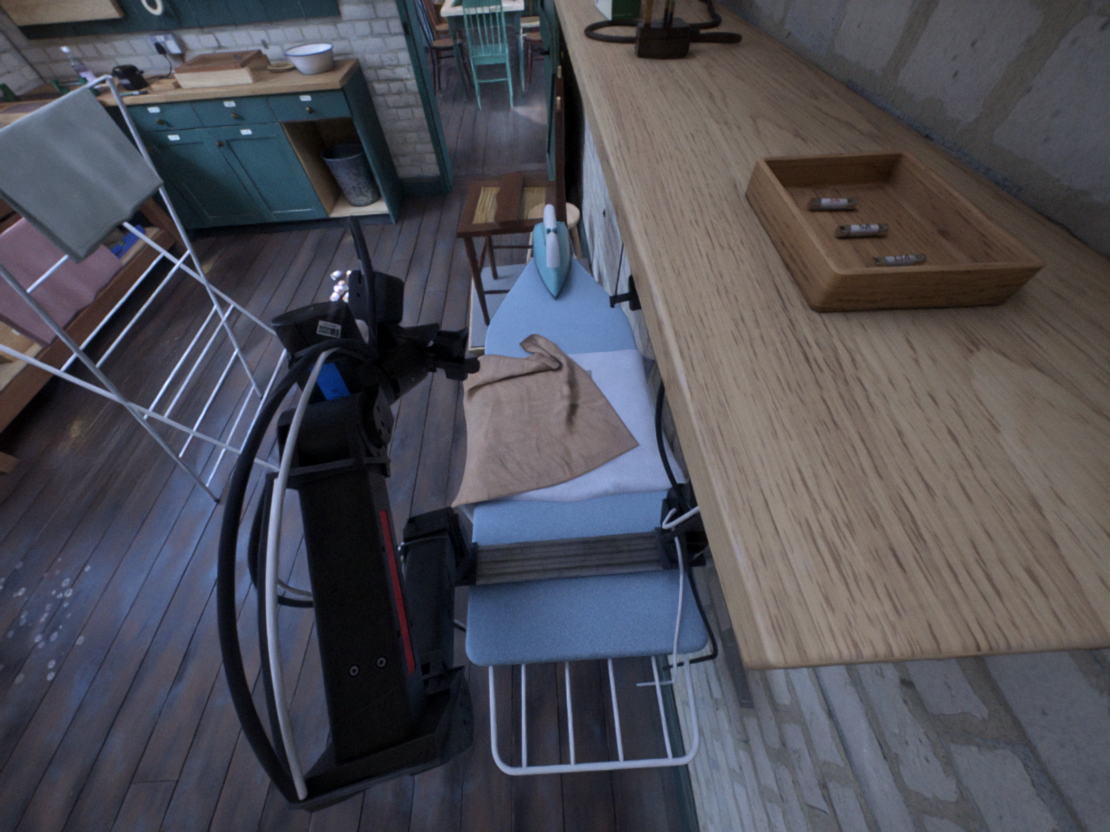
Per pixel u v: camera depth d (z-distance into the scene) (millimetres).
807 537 126
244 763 1212
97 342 2408
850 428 148
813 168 236
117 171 1011
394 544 311
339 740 247
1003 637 108
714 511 140
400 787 1163
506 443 791
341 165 2750
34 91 2493
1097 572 116
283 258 2855
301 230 3075
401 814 1130
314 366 291
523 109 4385
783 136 301
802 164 235
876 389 158
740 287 199
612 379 878
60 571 1590
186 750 1237
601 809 1116
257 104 2393
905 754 348
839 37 366
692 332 182
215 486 1784
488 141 3913
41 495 1800
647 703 1251
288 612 1459
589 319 1000
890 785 370
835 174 239
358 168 2808
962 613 111
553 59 1987
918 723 334
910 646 107
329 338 320
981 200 235
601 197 1830
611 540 655
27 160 831
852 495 133
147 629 1448
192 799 1170
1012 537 123
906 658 107
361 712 251
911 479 135
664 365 189
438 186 3254
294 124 2616
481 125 4168
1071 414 147
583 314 1012
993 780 278
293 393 2089
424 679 325
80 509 1748
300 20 2437
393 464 1806
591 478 739
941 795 316
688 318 188
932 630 109
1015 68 236
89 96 964
